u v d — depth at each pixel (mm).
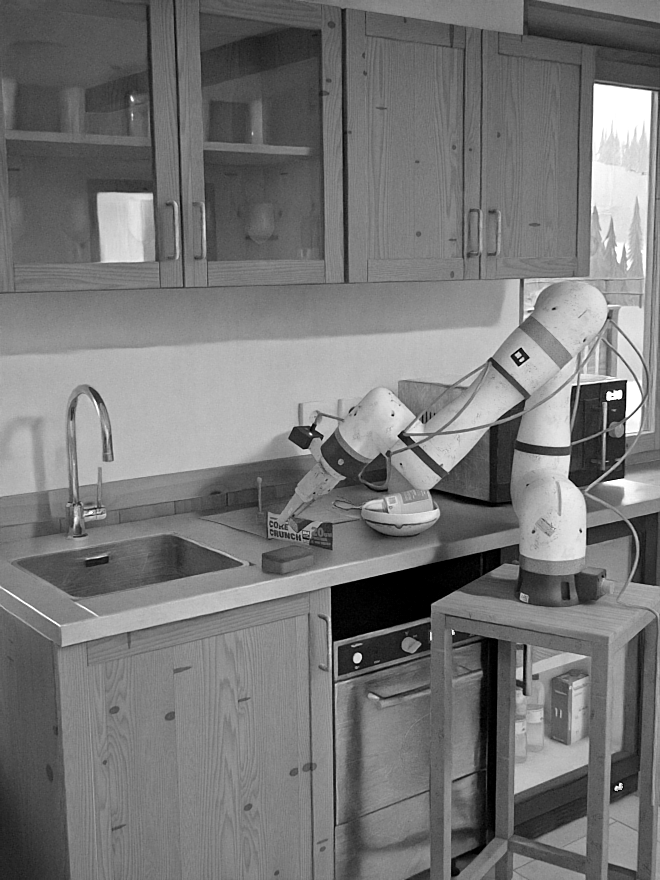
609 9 3436
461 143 2730
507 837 2631
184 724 2098
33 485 2510
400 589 2677
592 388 2881
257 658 2180
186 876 2144
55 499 2537
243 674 2165
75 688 1946
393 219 2633
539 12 3322
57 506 2542
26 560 2324
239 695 2165
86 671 1955
